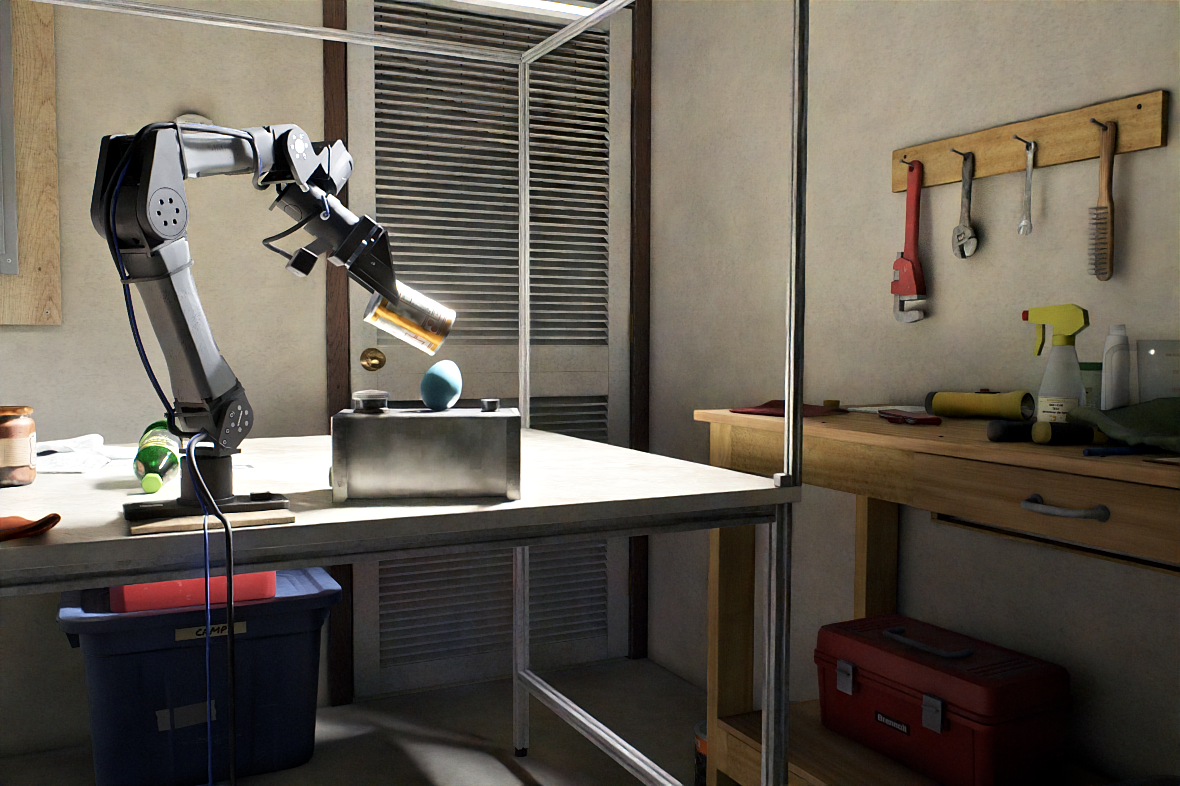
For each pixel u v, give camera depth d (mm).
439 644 2993
